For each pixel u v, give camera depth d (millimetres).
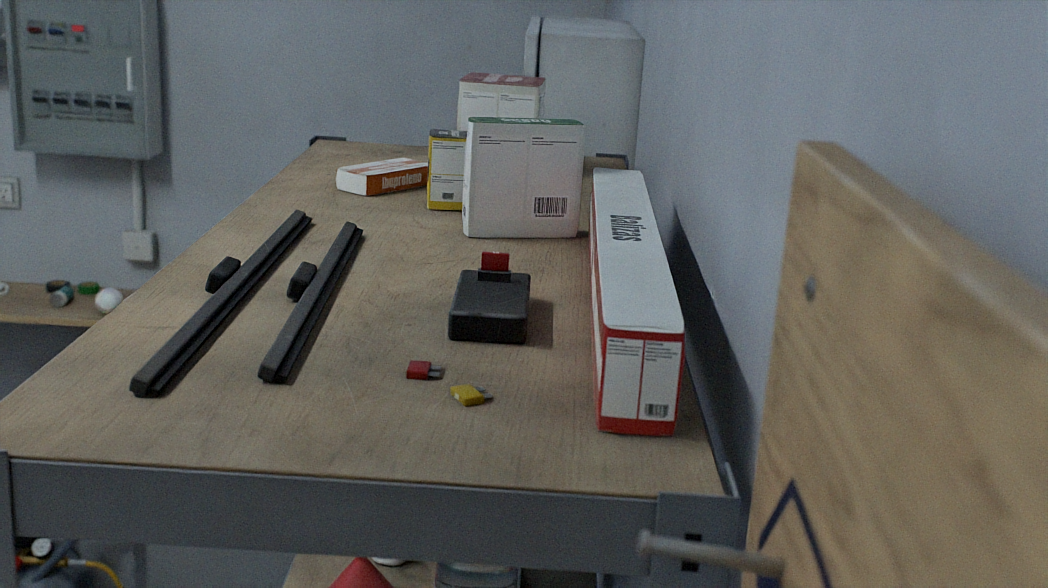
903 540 267
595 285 721
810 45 527
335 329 737
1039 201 276
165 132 2670
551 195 984
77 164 2699
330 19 2584
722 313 722
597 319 662
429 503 542
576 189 987
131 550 2992
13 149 2693
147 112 2557
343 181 1122
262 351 692
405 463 557
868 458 297
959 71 335
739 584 613
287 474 543
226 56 2615
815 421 354
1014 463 209
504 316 723
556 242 983
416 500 542
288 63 2616
